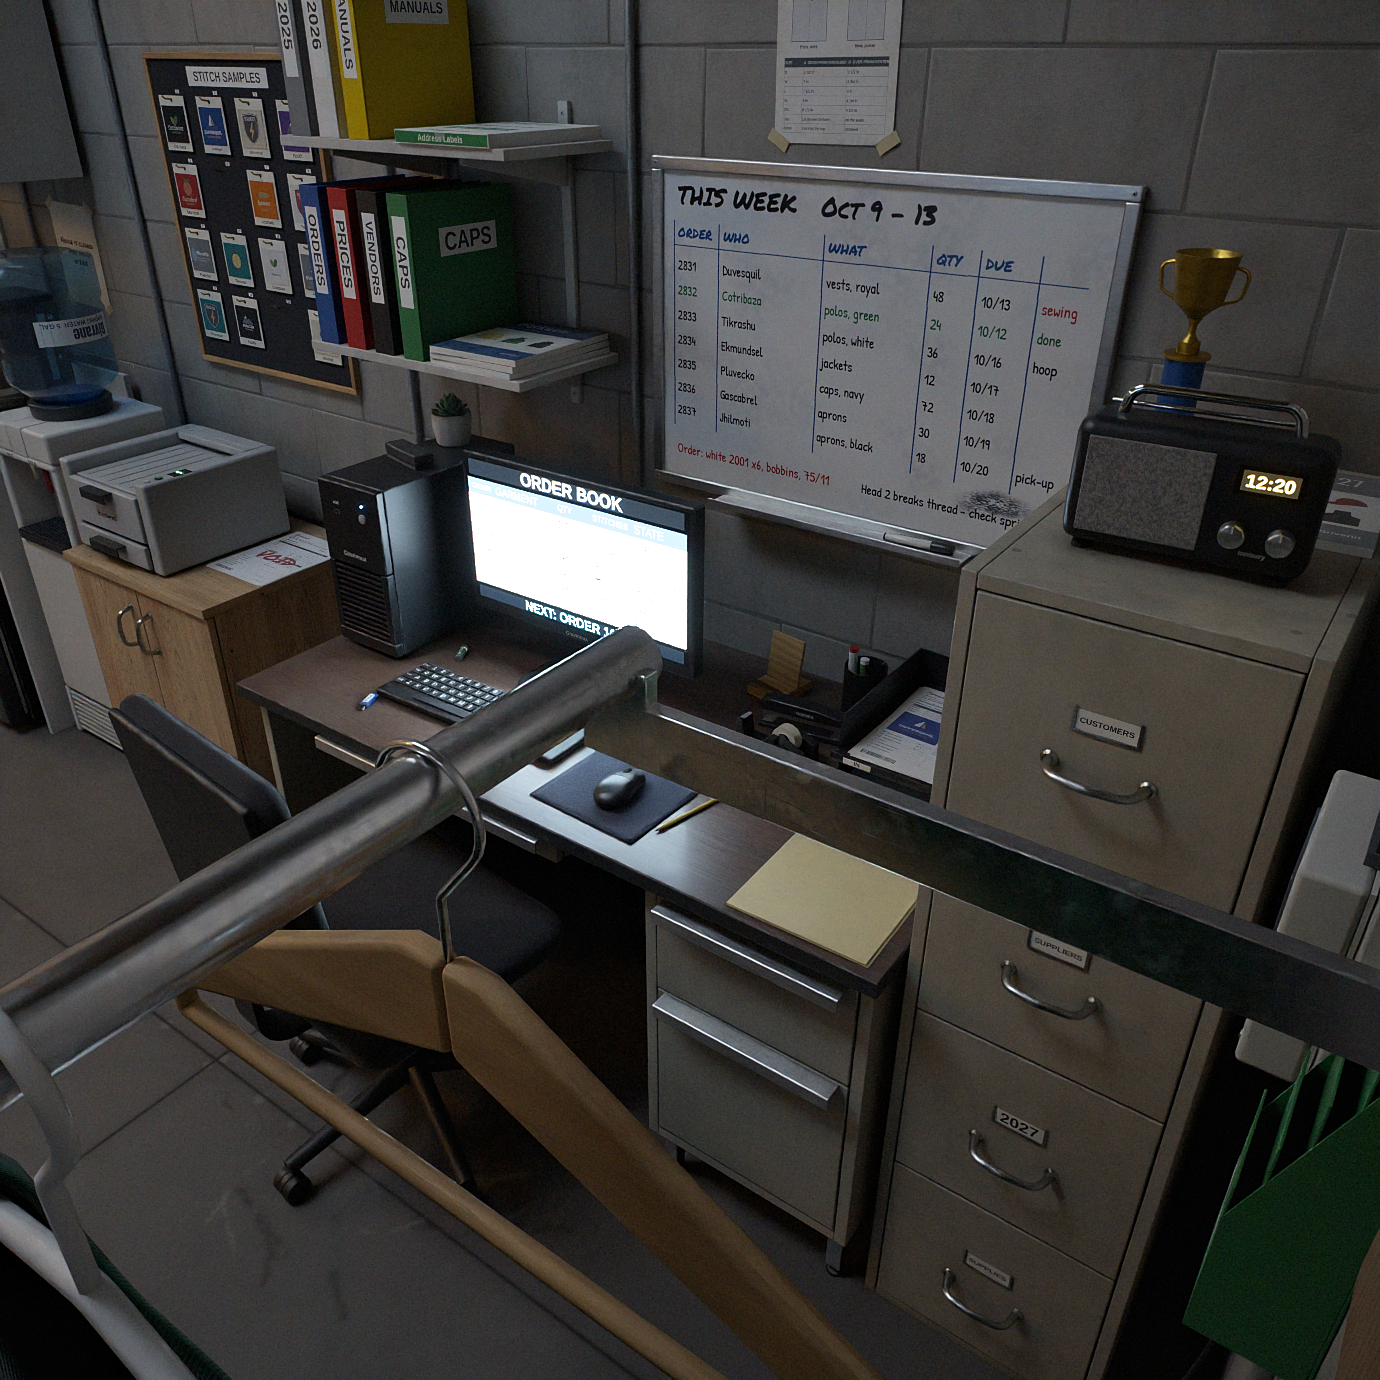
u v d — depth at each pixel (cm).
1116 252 163.1
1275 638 111.1
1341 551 129.8
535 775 193.1
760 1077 177.8
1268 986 31.8
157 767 164.2
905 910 162.5
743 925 161.3
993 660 128.1
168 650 278.4
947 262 177.9
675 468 226.5
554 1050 37.6
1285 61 143.8
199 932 28.8
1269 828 117.2
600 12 197.4
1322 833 86.7
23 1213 33.9
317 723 208.8
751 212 194.3
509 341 215.7
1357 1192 69.0
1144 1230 149.3
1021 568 125.9
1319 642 110.4
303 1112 221.9
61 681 341.0
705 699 215.9
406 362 218.1
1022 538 133.6
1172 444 119.9
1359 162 143.5
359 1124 49.9
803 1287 190.8
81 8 280.0
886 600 211.4
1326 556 129.2
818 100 180.8
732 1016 175.7
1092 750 125.4
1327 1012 31.0
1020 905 35.7
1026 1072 150.1
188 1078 229.1
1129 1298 159.9
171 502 269.0
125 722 166.4
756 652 235.3
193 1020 55.8
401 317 214.6
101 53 279.5
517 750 37.2
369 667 226.6
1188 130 153.0
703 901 164.7
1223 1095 211.6
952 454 190.4
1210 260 141.3
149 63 271.3
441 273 213.2
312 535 298.5
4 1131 217.8
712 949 166.6
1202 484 119.7
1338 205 146.6
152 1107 222.8
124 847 295.2
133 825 303.6
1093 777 126.6
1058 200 164.8
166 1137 216.7
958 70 167.0
